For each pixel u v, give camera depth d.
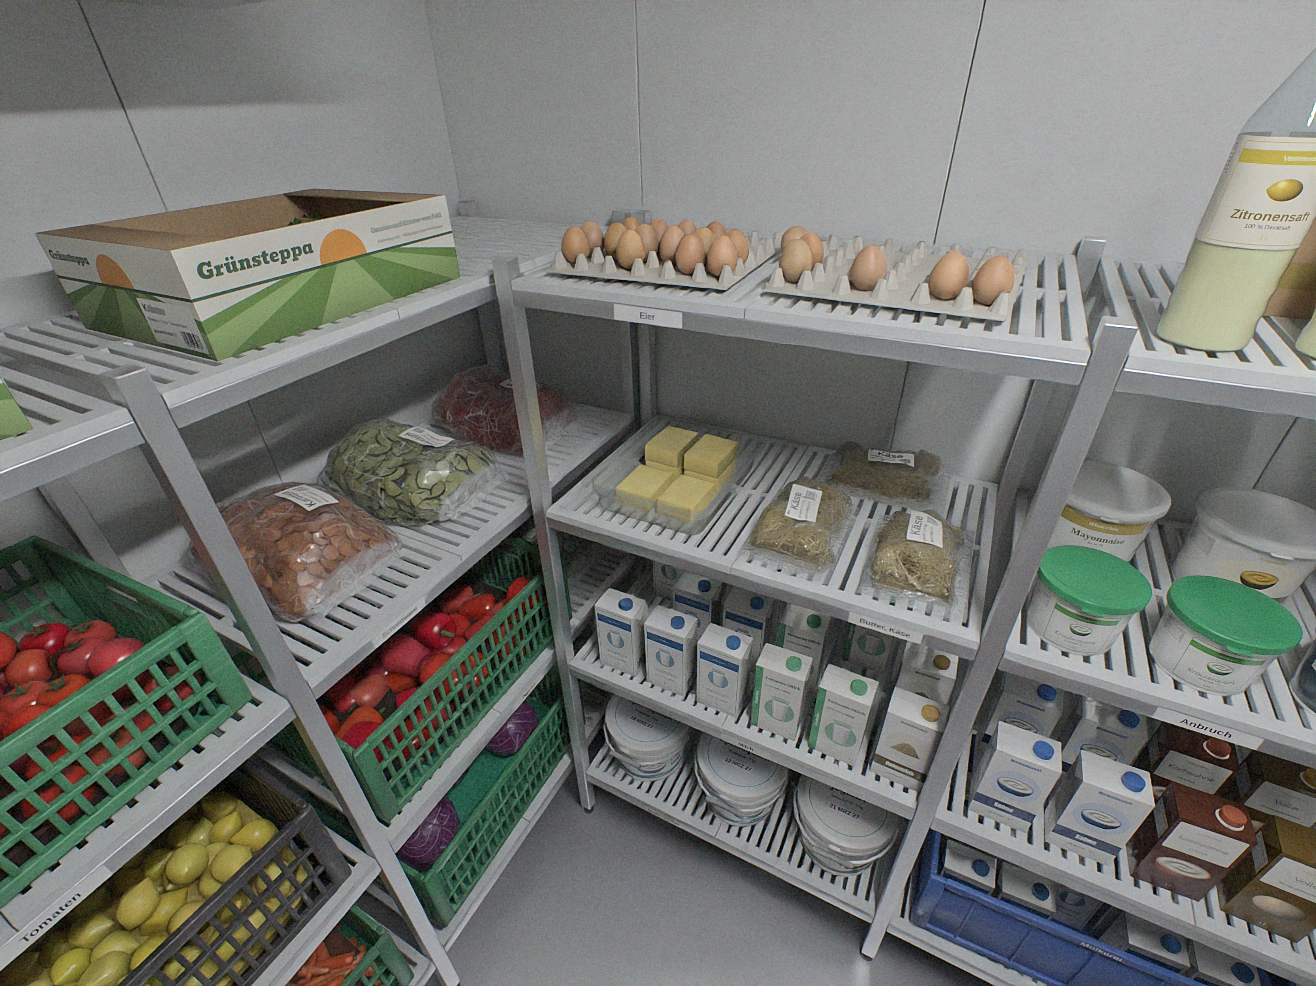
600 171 1.324
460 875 1.396
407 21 1.291
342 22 1.174
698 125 1.184
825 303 0.813
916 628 0.932
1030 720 1.130
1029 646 0.884
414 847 1.418
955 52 0.954
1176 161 0.899
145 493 1.072
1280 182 0.547
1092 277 0.975
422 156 1.404
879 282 0.777
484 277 0.985
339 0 1.160
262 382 0.712
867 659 1.399
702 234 0.913
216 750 0.780
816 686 1.375
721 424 1.504
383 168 1.325
